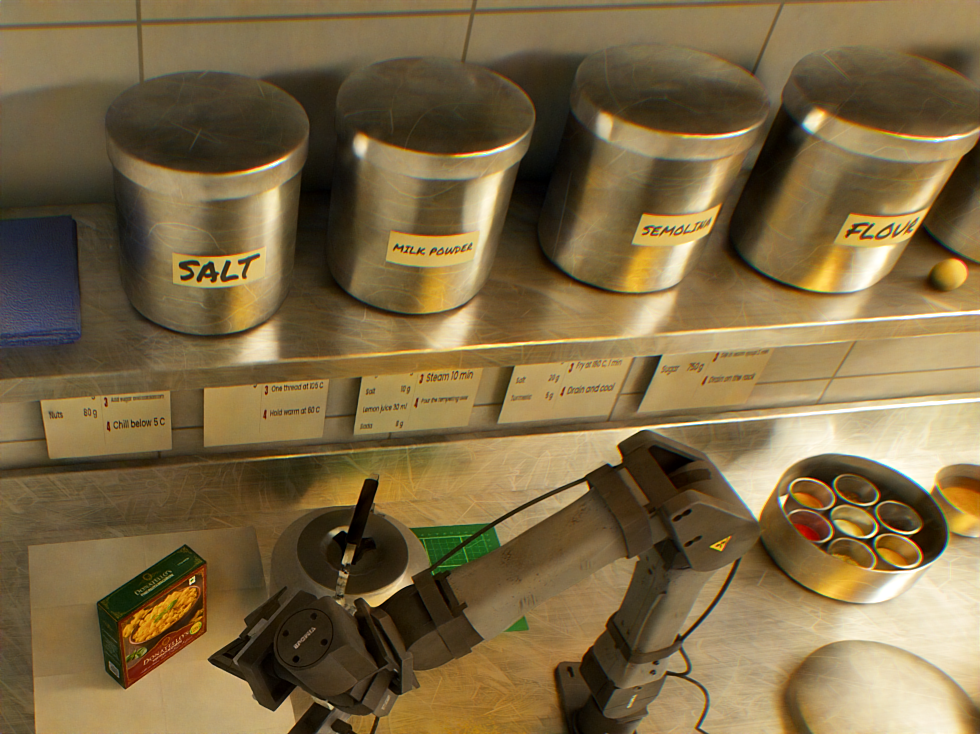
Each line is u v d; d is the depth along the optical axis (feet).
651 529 2.708
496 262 3.190
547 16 3.059
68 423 3.973
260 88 2.747
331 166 3.340
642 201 2.861
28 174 3.213
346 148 2.755
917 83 2.879
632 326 3.023
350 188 2.807
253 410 4.058
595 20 3.089
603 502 2.739
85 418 3.965
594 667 3.565
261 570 4.325
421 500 4.597
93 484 4.229
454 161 2.608
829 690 3.966
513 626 4.184
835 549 4.359
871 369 4.460
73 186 3.266
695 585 3.026
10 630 4.104
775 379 4.422
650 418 4.502
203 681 3.987
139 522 4.452
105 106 3.080
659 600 3.091
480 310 3.045
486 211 2.782
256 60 3.037
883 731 3.862
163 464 4.212
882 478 4.534
